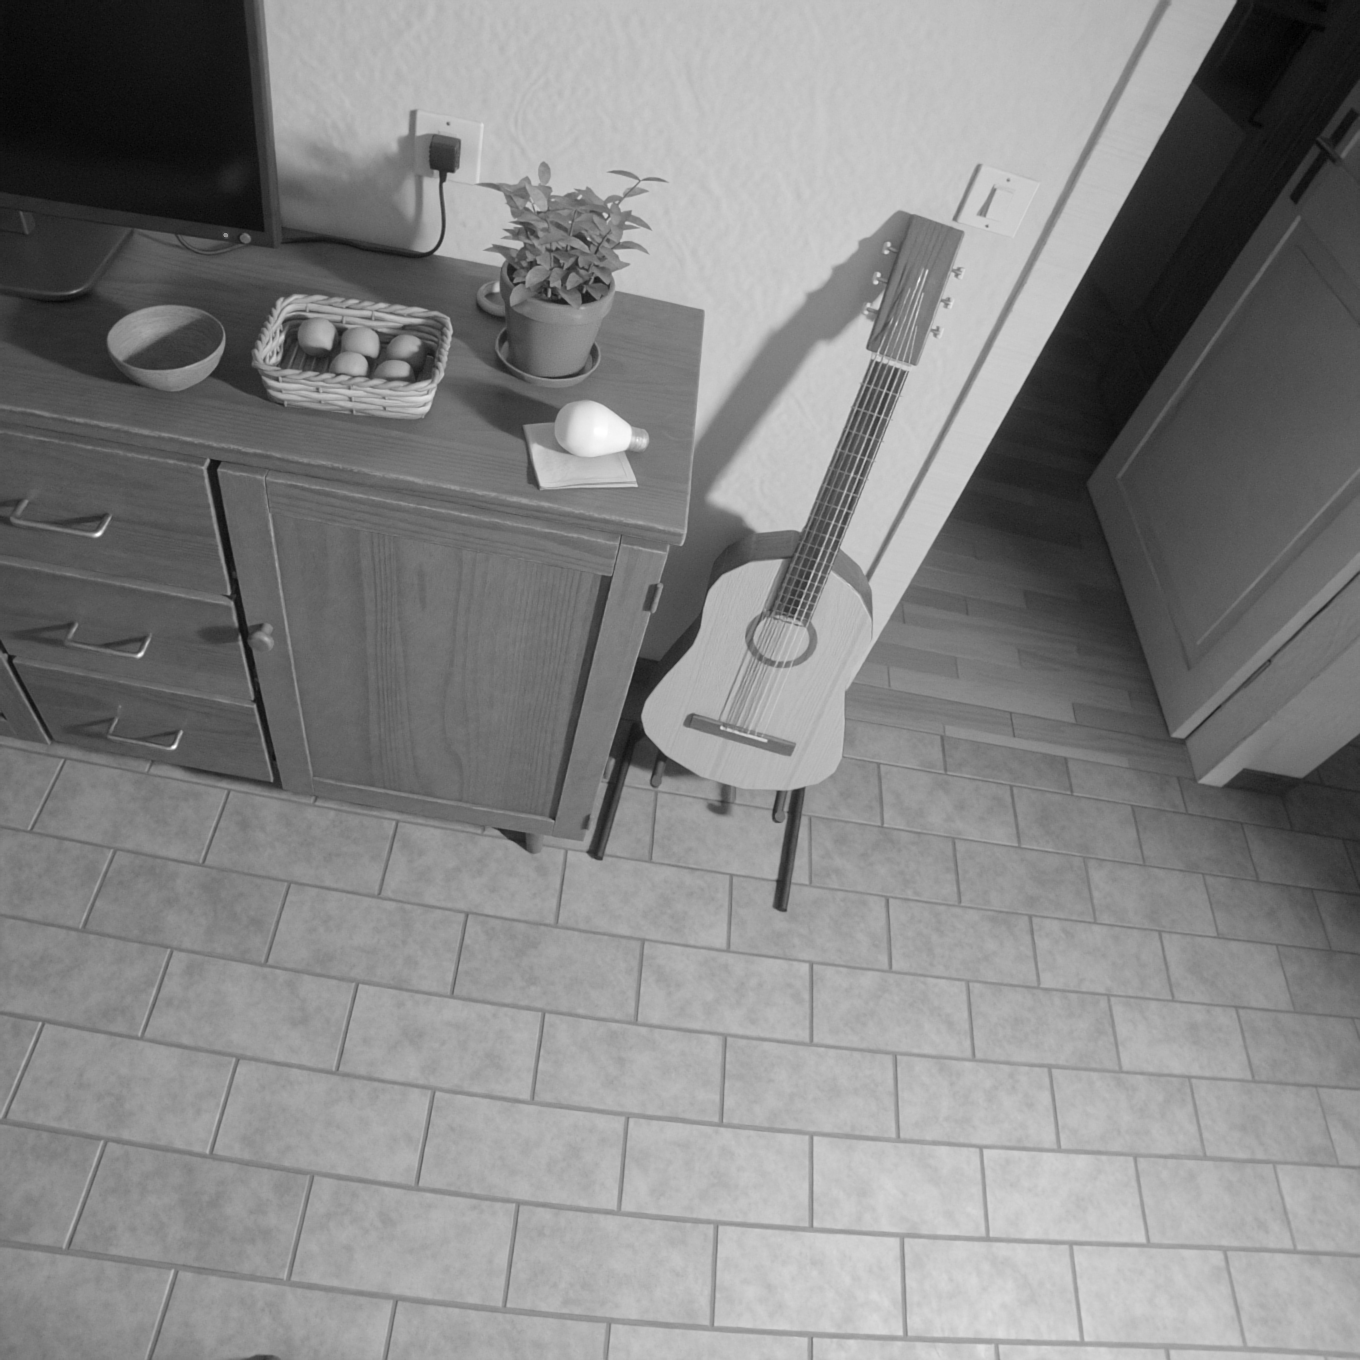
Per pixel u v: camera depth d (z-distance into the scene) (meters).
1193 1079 1.697
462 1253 1.300
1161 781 2.127
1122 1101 1.644
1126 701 2.256
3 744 1.599
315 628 1.183
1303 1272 1.514
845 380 1.394
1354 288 1.805
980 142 1.106
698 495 1.588
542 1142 1.418
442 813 1.516
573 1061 1.504
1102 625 2.401
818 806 1.894
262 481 0.987
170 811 1.599
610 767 1.848
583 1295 1.300
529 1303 1.279
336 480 0.992
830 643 1.512
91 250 1.087
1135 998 1.780
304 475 0.989
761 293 1.293
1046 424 2.909
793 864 1.787
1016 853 1.925
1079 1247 1.473
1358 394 1.760
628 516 1.020
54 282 1.038
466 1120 1.414
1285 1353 1.431
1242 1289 1.478
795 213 1.198
